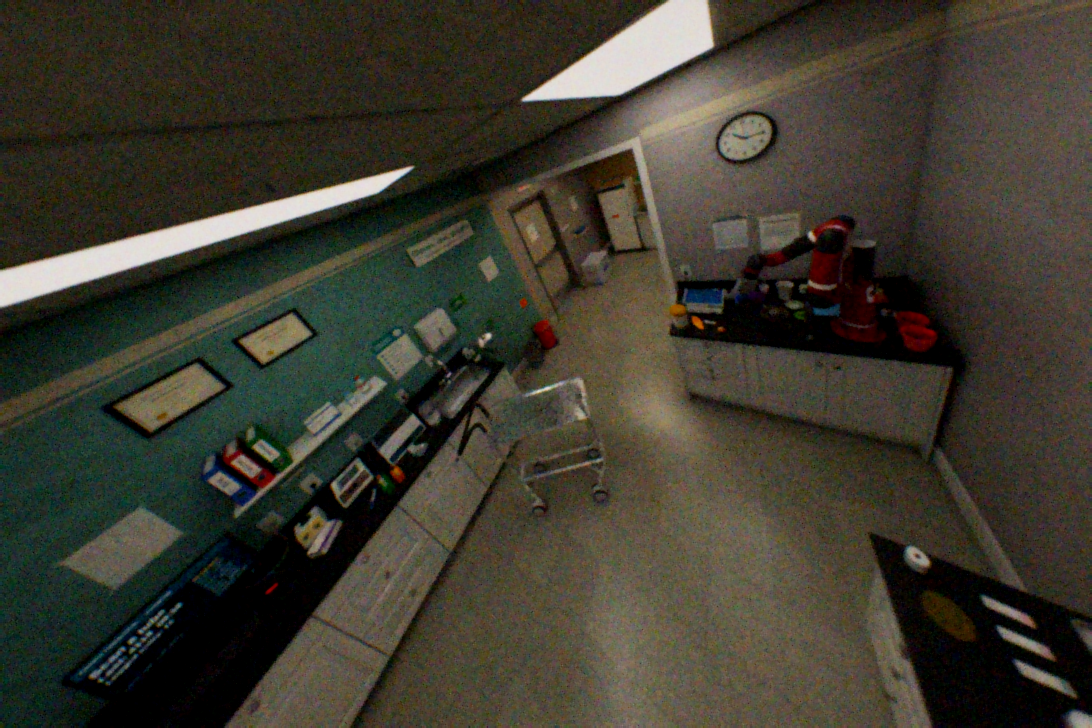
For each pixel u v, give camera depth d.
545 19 0.421
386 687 1.510
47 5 0.164
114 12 0.182
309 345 1.819
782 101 1.467
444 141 0.960
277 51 0.269
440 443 1.870
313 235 1.892
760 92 1.494
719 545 1.521
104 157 0.319
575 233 4.931
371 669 1.463
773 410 1.973
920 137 1.284
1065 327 0.811
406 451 1.917
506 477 2.316
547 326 3.584
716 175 1.812
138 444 1.286
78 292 0.943
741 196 1.799
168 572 1.316
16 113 0.222
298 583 1.395
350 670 1.392
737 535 1.529
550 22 0.437
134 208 0.480
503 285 3.343
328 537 1.516
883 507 1.426
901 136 1.313
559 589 1.600
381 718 1.421
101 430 1.217
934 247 1.314
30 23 0.169
